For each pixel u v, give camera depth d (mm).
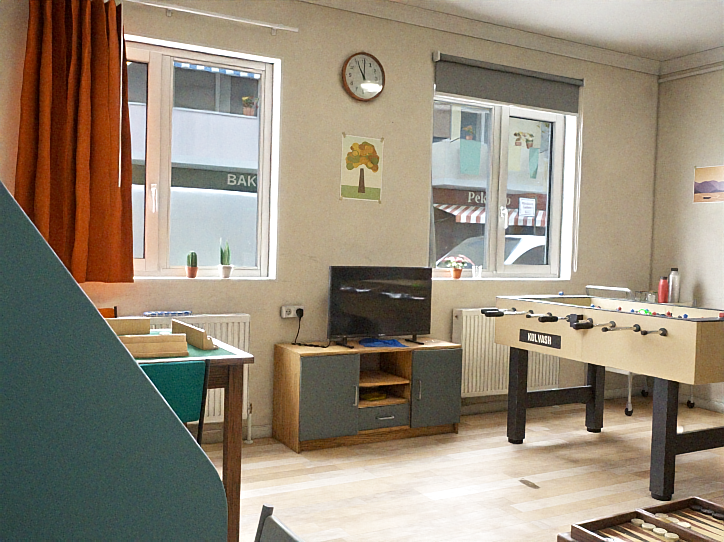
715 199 5338
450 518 3066
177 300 3977
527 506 3236
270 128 4325
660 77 5777
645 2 4348
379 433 4226
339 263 4457
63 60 3501
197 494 425
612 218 5602
